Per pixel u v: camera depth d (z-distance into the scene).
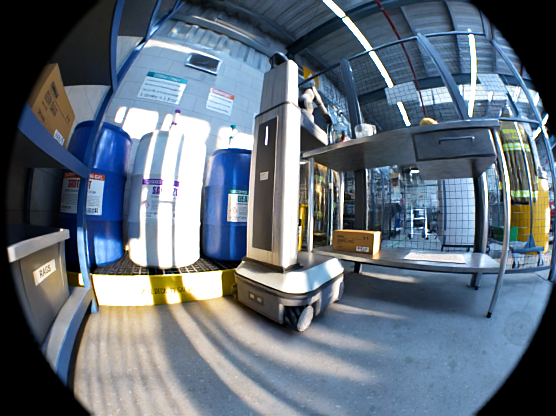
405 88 1.003
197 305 0.695
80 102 0.384
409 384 0.204
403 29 1.361
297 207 0.673
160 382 0.205
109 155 0.552
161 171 0.734
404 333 0.450
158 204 0.727
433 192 7.496
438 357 0.249
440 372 0.184
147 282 0.582
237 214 1.058
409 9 0.820
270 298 0.603
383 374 0.282
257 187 0.720
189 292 0.719
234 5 1.326
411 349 0.347
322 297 0.642
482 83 0.401
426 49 0.701
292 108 0.657
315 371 0.350
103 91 0.650
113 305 0.438
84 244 0.347
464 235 1.119
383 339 0.452
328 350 0.445
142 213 0.692
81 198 0.340
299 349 0.460
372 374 0.295
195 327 0.518
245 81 1.717
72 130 0.416
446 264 0.534
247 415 0.184
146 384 0.173
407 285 0.920
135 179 0.705
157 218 0.723
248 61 1.875
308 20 1.758
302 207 1.663
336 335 0.530
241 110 1.707
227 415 0.173
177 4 0.362
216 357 0.381
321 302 0.637
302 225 1.672
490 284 0.488
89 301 0.292
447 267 0.508
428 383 0.171
